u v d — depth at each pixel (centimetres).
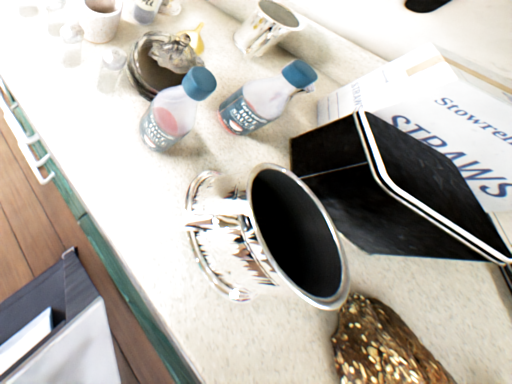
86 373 14.5
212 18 57.2
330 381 18.4
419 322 22.3
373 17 43.6
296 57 52.5
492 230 19.0
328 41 46.8
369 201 22.1
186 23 52.9
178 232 23.4
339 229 26.3
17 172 88.1
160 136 24.5
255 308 20.5
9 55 35.2
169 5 52.0
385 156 22.3
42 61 35.7
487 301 24.9
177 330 18.6
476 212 19.9
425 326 22.2
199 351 18.0
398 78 30.3
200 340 18.5
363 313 20.7
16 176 87.1
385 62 42.4
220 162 29.9
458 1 35.8
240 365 18.0
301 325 20.4
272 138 34.5
